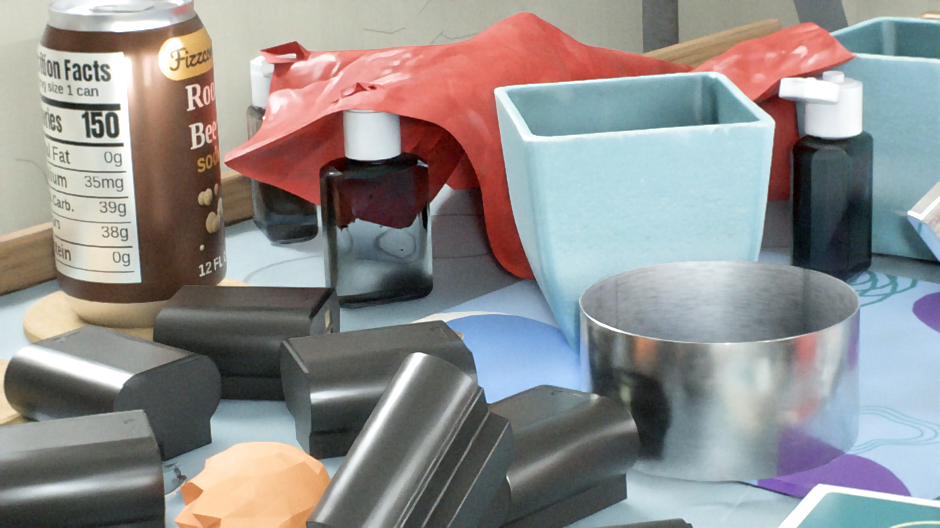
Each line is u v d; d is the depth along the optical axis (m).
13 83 1.546
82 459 0.656
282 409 0.782
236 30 1.699
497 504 0.646
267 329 0.777
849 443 0.711
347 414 0.725
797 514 0.627
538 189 0.764
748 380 0.681
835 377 0.696
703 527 0.670
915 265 0.922
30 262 0.934
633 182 0.767
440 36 1.877
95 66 0.823
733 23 2.056
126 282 0.846
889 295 0.868
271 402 0.789
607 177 0.765
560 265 0.775
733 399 0.683
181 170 0.842
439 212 1.029
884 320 0.839
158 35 0.828
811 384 0.689
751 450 0.688
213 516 0.626
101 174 0.835
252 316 0.781
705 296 0.767
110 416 0.684
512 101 0.836
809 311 0.753
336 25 1.780
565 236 0.771
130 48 0.823
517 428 0.660
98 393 0.721
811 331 0.754
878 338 0.819
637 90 0.842
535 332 0.840
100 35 0.824
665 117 0.845
